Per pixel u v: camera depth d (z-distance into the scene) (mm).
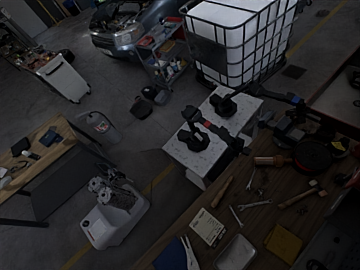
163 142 2687
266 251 993
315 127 1293
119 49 3316
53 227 2411
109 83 3923
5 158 2100
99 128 2556
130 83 3717
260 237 1033
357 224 652
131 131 2980
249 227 1073
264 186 1172
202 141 1434
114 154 2812
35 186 2886
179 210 2100
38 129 2237
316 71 2649
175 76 3199
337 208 628
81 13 7139
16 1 6267
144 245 1998
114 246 2075
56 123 2206
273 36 2179
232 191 1207
